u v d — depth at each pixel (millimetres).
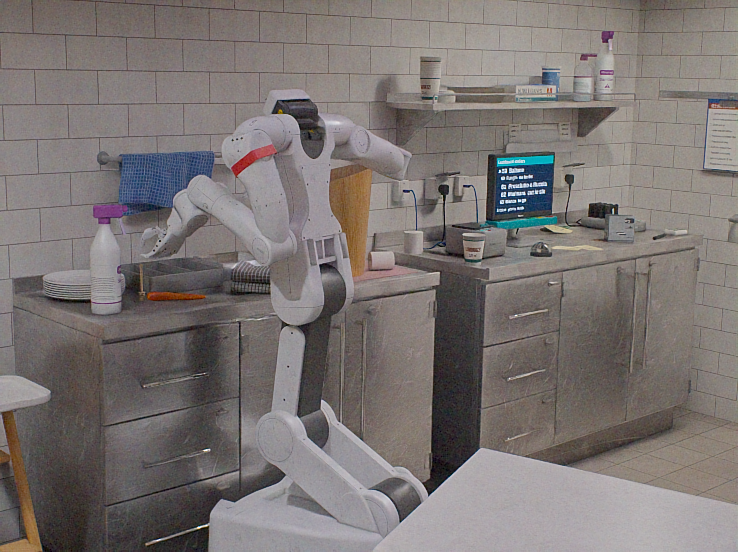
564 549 1670
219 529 3110
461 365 4150
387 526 3007
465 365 4135
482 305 4041
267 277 3483
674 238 4790
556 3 4967
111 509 3158
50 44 3410
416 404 3939
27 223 3445
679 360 4970
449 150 4648
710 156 5159
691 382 5397
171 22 3679
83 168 3544
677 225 5359
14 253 3431
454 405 4200
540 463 2009
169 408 3239
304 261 3034
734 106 5043
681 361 4982
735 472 4594
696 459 4738
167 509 3287
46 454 3389
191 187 3109
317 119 3140
